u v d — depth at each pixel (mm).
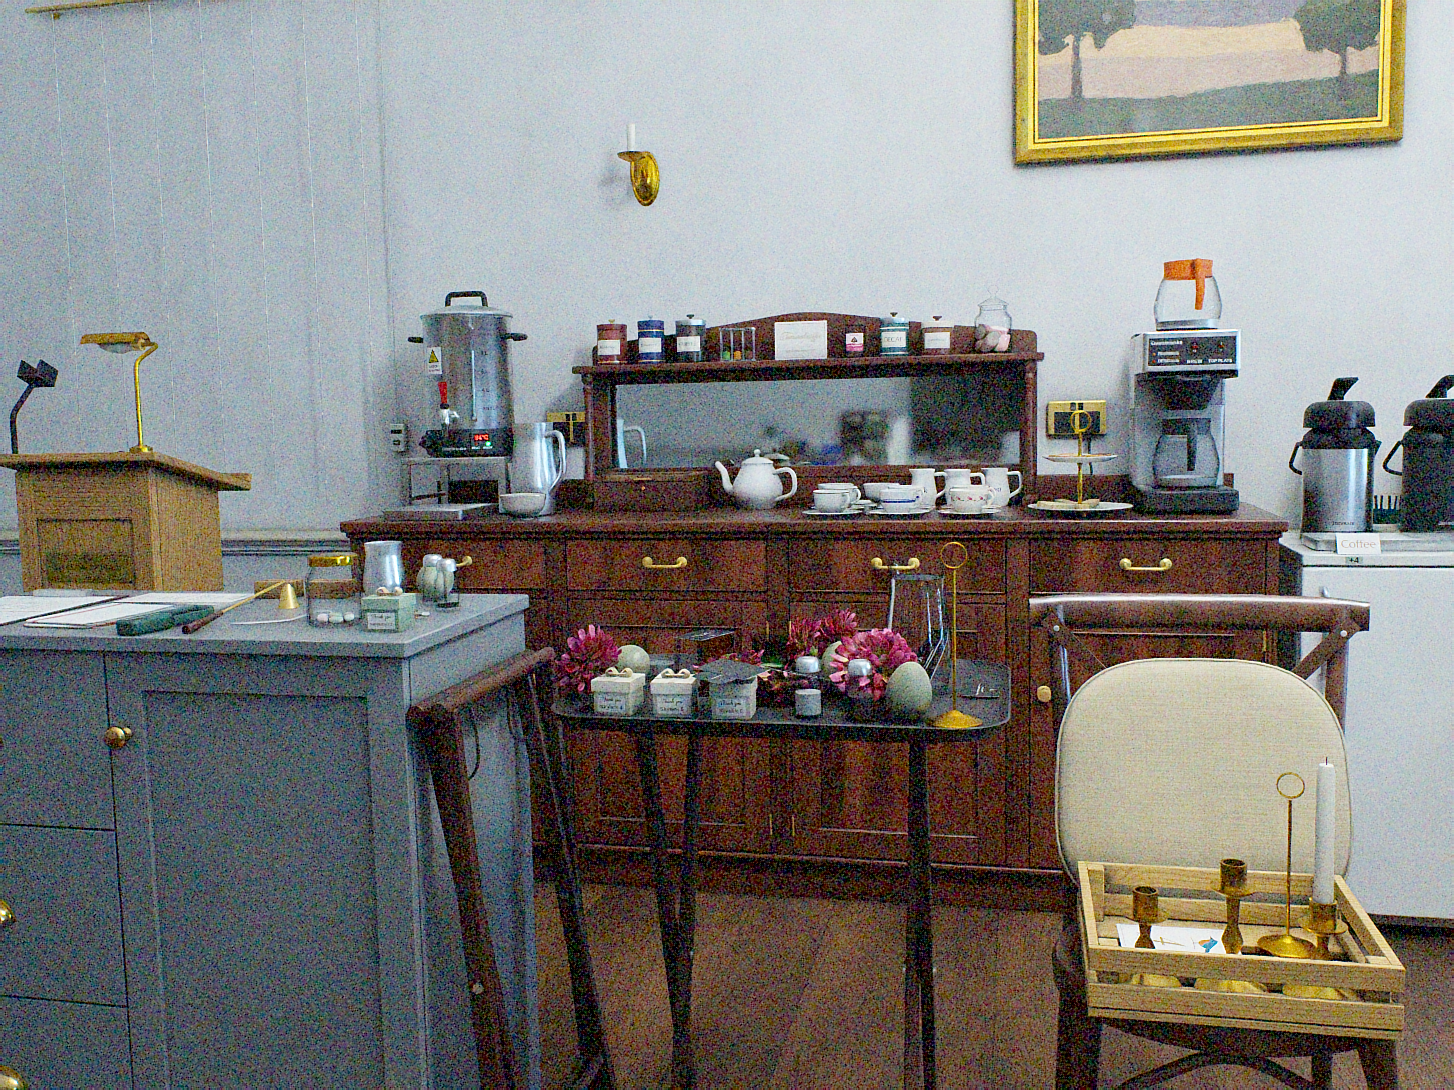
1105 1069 2305
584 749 3212
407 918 1772
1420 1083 2235
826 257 3504
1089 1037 1594
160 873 1862
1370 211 3199
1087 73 3290
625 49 3570
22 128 4010
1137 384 3150
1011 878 3038
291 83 3798
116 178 3955
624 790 3205
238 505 3971
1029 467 3259
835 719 1698
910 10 3394
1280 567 3022
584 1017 2126
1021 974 2698
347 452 3873
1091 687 1883
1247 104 3215
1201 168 3275
